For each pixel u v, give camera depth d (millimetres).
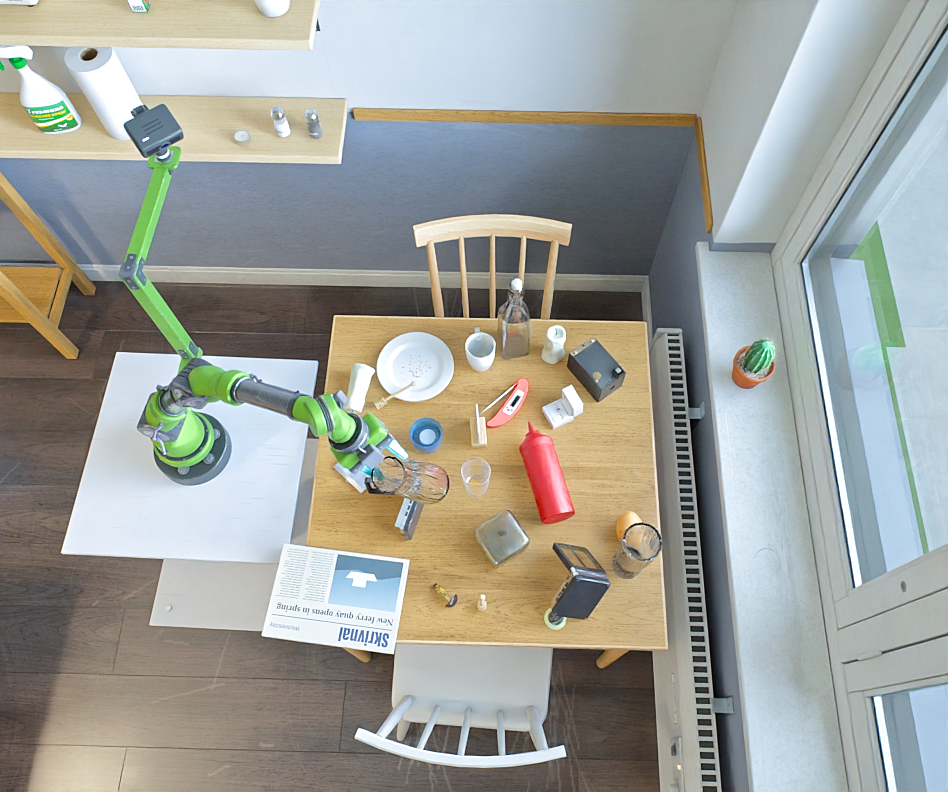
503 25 1937
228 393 1407
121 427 1984
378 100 2168
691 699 1818
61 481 2682
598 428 1958
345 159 2385
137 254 1647
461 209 2585
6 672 2429
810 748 1566
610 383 1921
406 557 1828
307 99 2160
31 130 2118
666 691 2001
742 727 1704
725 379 1902
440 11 1905
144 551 1854
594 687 2401
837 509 1646
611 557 1825
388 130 2270
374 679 2414
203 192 2542
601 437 1948
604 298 2971
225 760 2323
